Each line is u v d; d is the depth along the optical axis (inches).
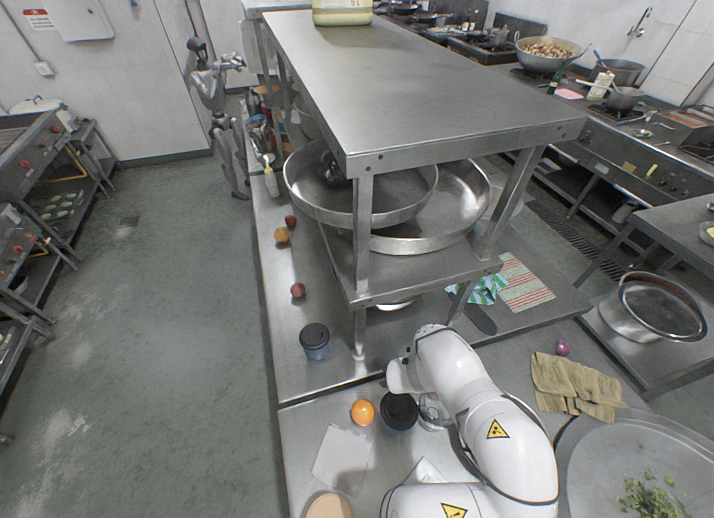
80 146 118.93
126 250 100.24
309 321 42.11
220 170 134.59
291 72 28.95
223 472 58.01
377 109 19.73
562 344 36.34
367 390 34.05
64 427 63.74
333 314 42.85
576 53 115.35
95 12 95.30
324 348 35.71
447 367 16.40
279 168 71.03
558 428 31.21
